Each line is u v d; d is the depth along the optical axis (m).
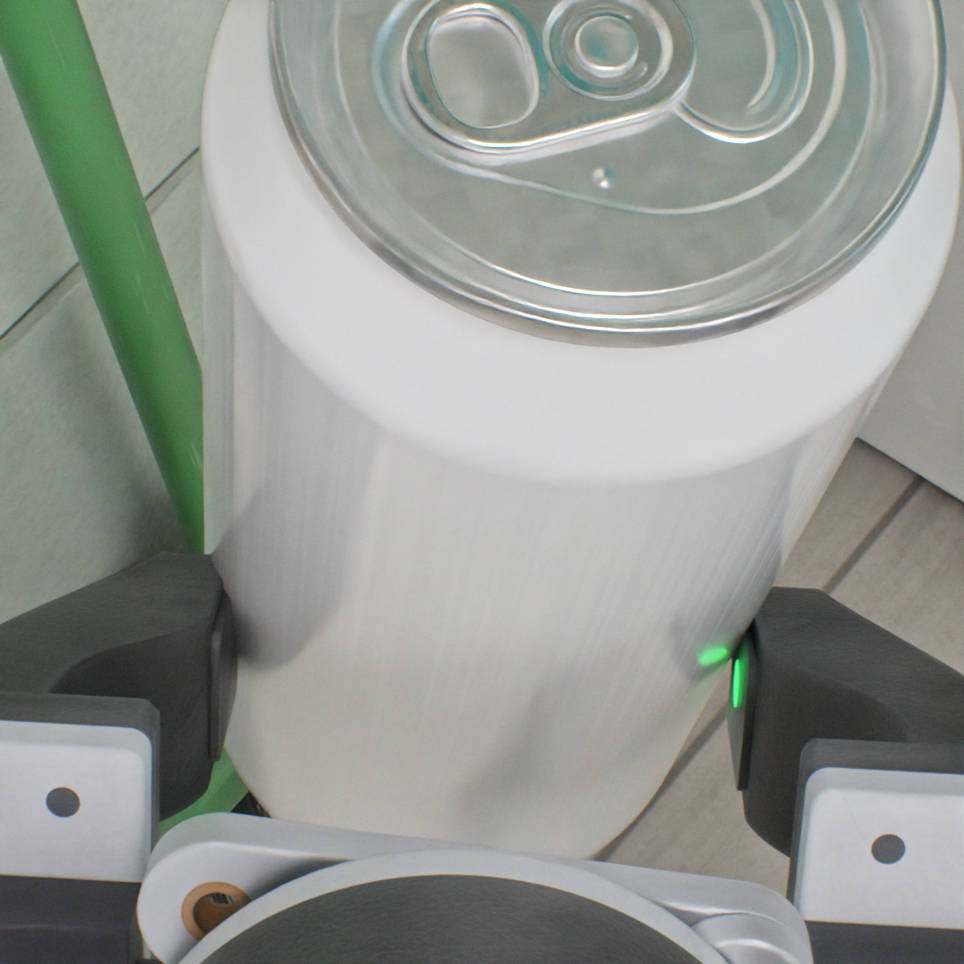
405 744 0.288
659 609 0.249
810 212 0.212
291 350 0.218
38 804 0.229
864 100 0.217
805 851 0.229
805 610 0.295
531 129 0.211
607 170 0.212
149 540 1.023
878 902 0.231
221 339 0.238
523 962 0.190
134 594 0.288
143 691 0.277
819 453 0.229
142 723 0.232
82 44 0.679
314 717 0.296
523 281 0.208
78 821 0.230
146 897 0.212
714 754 1.212
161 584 0.292
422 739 0.285
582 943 0.195
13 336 0.876
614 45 0.215
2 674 0.264
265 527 0.259
